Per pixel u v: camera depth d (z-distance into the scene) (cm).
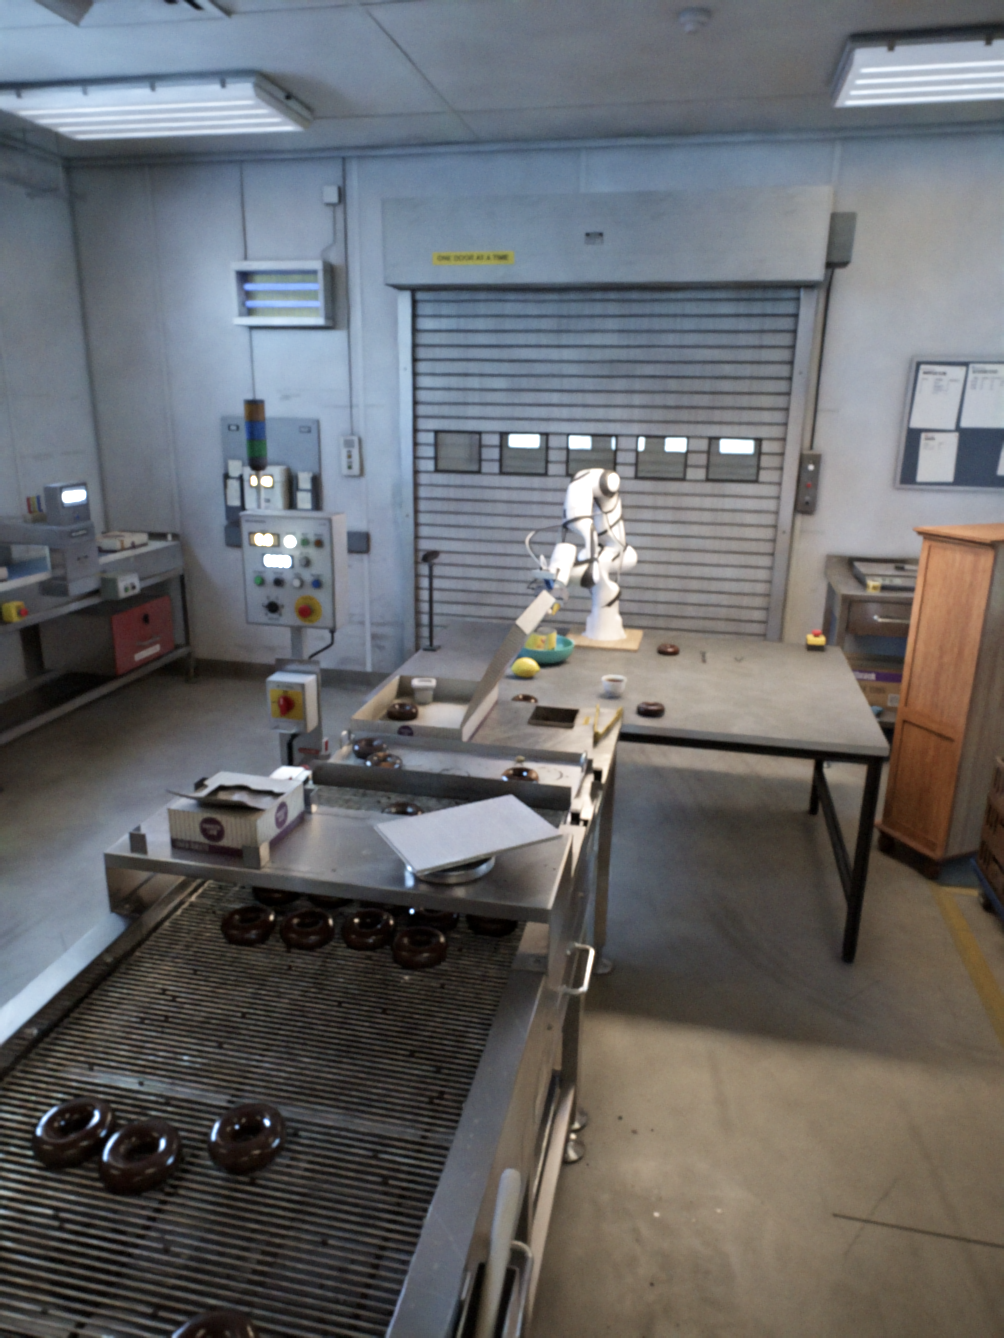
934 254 440.2
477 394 498.2
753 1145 226.0
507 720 263.5
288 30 325.4
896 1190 214.0
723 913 327.1
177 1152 106.2
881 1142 227.6
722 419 475.4
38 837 374.5
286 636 569.4
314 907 161.3
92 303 536.0
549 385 488.9
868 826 286.1
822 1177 217.1
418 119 427.9
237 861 145.2
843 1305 186.8
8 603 415.4
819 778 389.9
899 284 446.7
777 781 440.6
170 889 157.8
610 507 373.4
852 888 292.1
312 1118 116.2
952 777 338.0
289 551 272.7
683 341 468.9
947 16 305.5
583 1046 259.2
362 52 345.0
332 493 537.2
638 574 507.8
